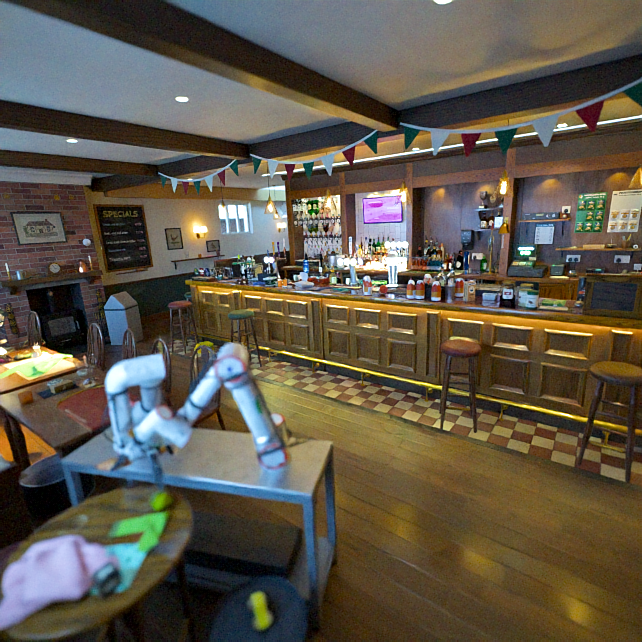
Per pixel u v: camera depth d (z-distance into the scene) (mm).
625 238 4556
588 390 3079
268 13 1601
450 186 5596
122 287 7083
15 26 1621
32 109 2607
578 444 3005
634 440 2713
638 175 4360
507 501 2446
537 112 2672
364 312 4190
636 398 2628
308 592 1753
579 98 2424
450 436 3193
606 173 4521
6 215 5229
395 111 3072
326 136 3563
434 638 1677
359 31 1789
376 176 5916
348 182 6231
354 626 1741
